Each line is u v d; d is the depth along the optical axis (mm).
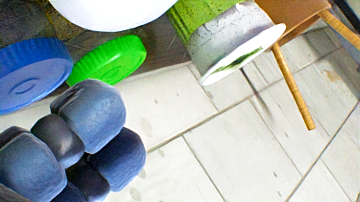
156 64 472
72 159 97
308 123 573
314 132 718
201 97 526
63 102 99
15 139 92
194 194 413
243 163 507
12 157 87
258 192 494
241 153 517
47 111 345
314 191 594
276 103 676
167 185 394
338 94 943
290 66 825
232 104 573
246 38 317
